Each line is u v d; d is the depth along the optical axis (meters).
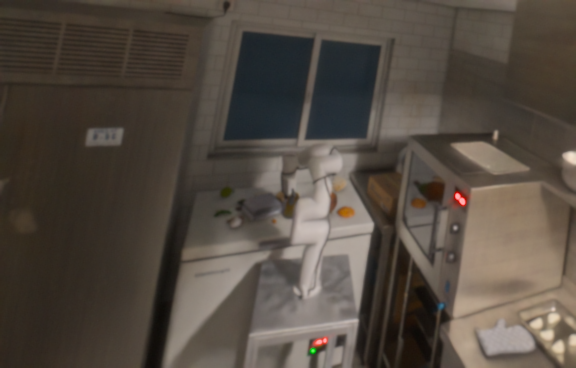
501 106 2.596
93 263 1.628
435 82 3.264
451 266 1.687
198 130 2.420
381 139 3.034
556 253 1.915
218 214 2.093
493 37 2.809
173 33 1.747
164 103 1.737
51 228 1.560
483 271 1.691
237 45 2.620
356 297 2.219
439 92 3.286
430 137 2.272
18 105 1.504
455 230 1.675
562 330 1.647
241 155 2.567
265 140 2.723
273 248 1.954
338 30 2.843
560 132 2.113
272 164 2.640
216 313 1.868
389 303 2.192
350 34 2.959
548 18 1.158
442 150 2.078
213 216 2.085
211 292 1.855
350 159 2.913
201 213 2.096
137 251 1.701
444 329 1.559
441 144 2.175
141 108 1.696
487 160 2.028
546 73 1.129
